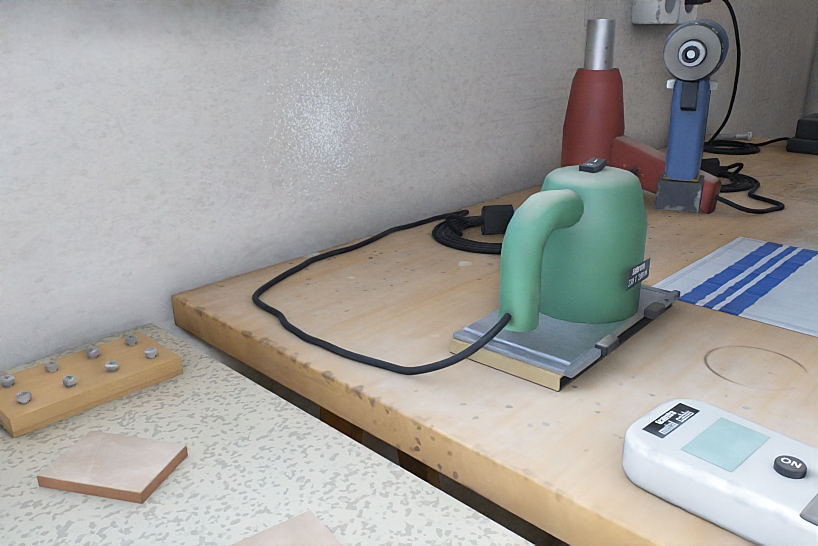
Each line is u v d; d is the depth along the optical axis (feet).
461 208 3.027
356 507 1.274
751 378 1.568
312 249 2.480
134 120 1.919
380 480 1.347
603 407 1.461
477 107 2.948
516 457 1.300
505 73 3.029
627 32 3.681
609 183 1.650
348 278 2.194
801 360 1.646
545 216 1.535
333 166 2.461
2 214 1.736
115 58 1.844
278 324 1.873
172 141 2.011
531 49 3.122
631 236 1.672
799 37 5.605
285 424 1.535
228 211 2.198
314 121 2.355
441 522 1.233
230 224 2.214
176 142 2.021
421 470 2.777
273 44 2.175
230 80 2.098
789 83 5.688
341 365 1.649
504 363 1.600
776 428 1.380
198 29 1.990
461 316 1.908
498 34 2.936
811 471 1.111
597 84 2.924
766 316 1.877
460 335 1.685
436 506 1.274
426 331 1.821
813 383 1.544
